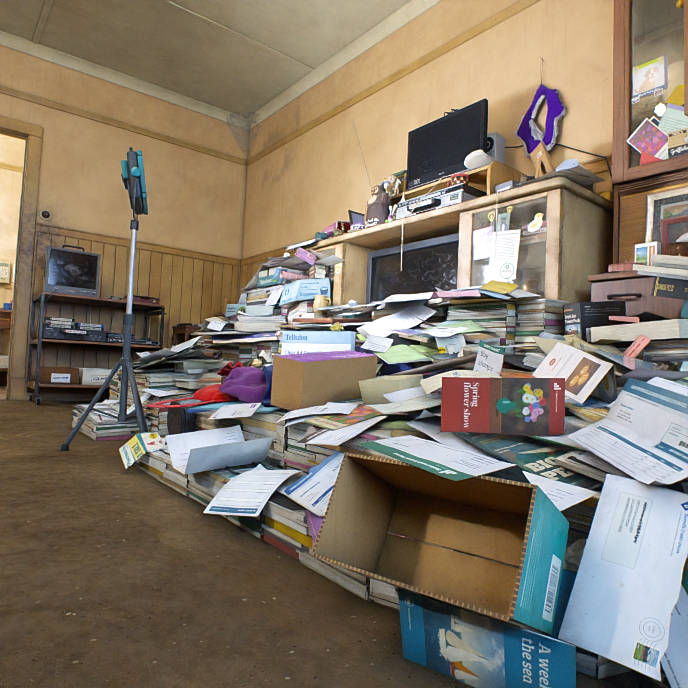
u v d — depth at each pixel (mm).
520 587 518
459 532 733
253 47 3888
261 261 4755
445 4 3161
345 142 3881
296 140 4428
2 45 3830
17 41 3860
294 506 1020
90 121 4230
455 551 722
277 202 4616
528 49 2682
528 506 639
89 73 4211
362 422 1136
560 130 2518
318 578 896
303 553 959
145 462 1668
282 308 3083
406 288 2731
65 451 1948
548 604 600
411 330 1957
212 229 4906
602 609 593
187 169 4750
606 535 642
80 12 3542
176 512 1244
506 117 2769
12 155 5488
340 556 703
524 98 2687
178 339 4698
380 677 611
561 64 2530
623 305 1704
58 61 4062
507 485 581
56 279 3712
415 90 3327
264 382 1583
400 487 793
